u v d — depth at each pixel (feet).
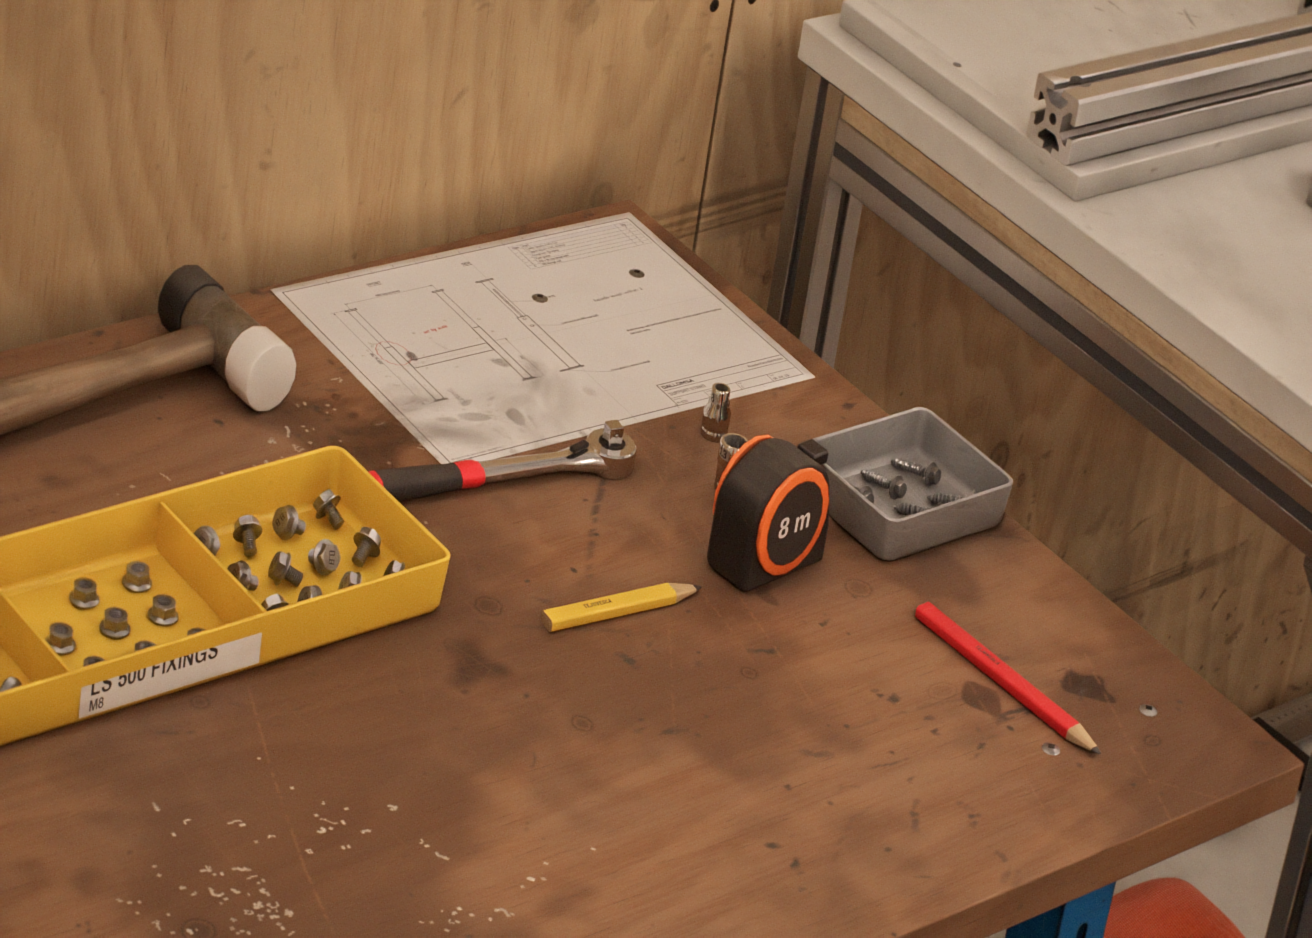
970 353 10.005
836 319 8.954
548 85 8.613
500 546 7.557
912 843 7.014
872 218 9.529
